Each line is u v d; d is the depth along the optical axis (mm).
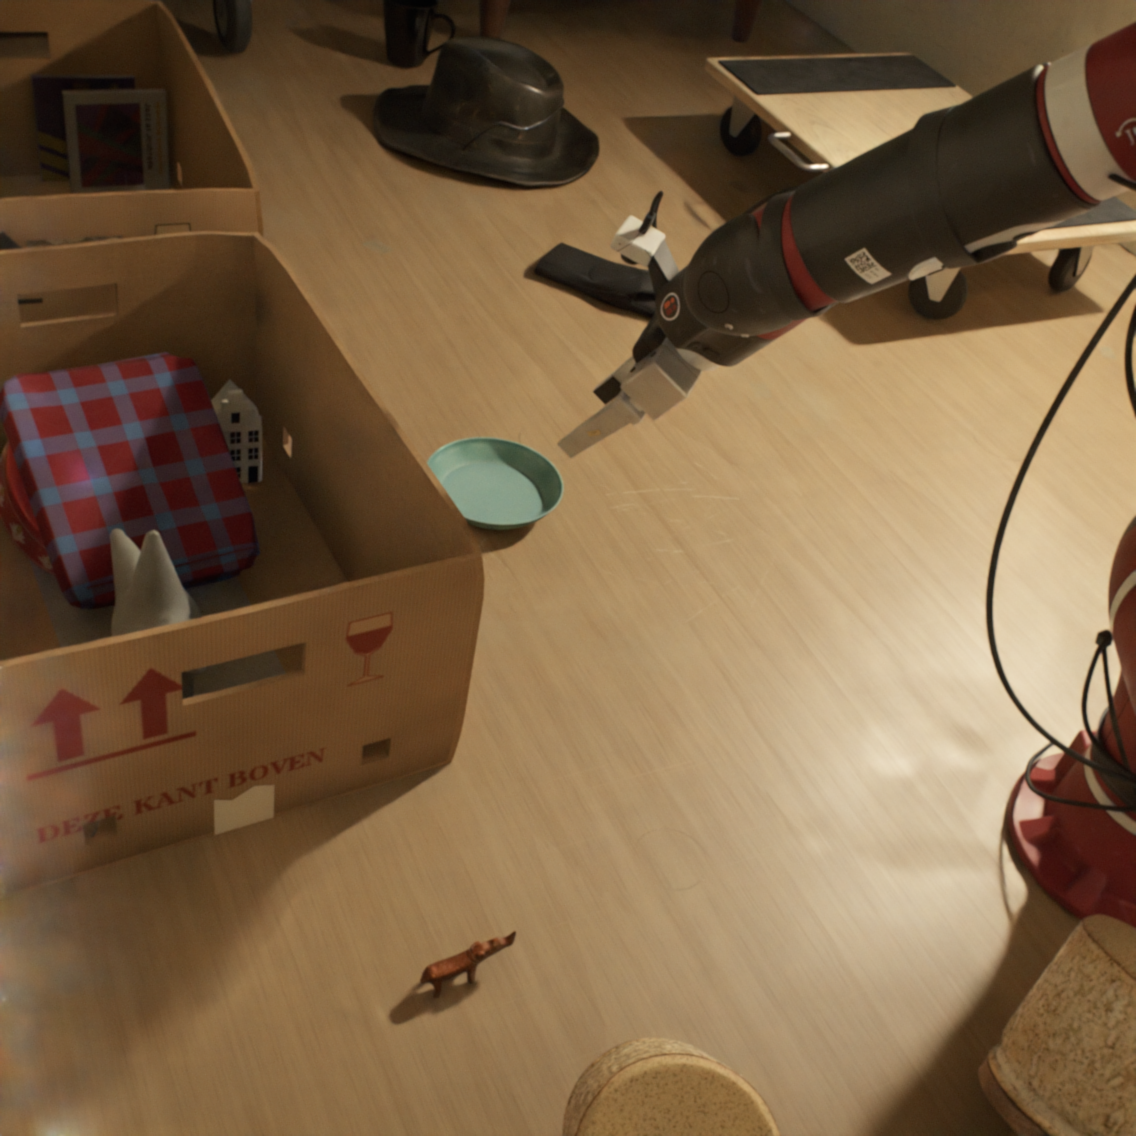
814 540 1495
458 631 1067
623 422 1236
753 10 2566
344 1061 965
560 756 1207
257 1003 988
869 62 2223
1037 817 1224
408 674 1071
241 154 1446
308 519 1382
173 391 1247
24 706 904
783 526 1505
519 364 1664
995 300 1984
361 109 2132
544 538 1426
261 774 1066
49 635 1212
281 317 1330
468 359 1655
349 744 1093
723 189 2120
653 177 2113
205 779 1039
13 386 1174
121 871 1051
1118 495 1654
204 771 1032
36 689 899
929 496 1591
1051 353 1892
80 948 998
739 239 971
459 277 1796
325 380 1254
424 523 1114
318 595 967
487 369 1645
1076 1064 914
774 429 1645
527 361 1672
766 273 957
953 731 1307
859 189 893
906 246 887
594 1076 859
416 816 1134
